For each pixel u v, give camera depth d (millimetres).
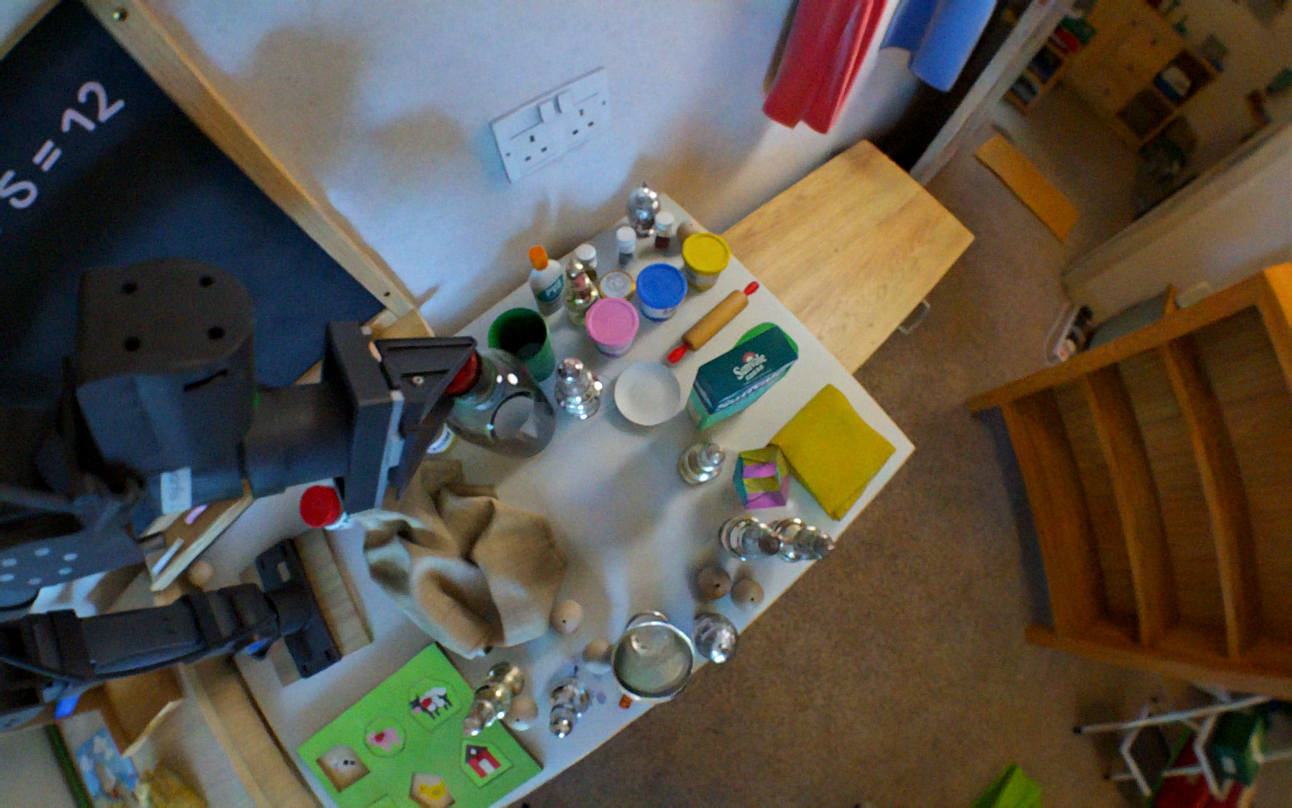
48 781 218
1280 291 319
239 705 397
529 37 309
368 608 460
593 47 358
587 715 428
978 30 532
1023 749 905
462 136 353
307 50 203
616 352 534
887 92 941
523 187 465
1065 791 823
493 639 433
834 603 1101
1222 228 707
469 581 453
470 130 354
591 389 474
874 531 1159
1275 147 426
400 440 206
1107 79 1685
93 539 95
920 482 1199
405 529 487
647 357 556
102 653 173
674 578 476
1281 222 504
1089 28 1447
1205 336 573
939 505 1176
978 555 1123
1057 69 1600
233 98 190
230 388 120
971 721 959
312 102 234
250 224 260
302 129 244
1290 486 365
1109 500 905
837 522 492
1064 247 1500
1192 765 566
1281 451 391
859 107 909
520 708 400
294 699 417
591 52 362
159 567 367
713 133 625
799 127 799
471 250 492
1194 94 1234
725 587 438
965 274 1431
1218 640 467
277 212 271
